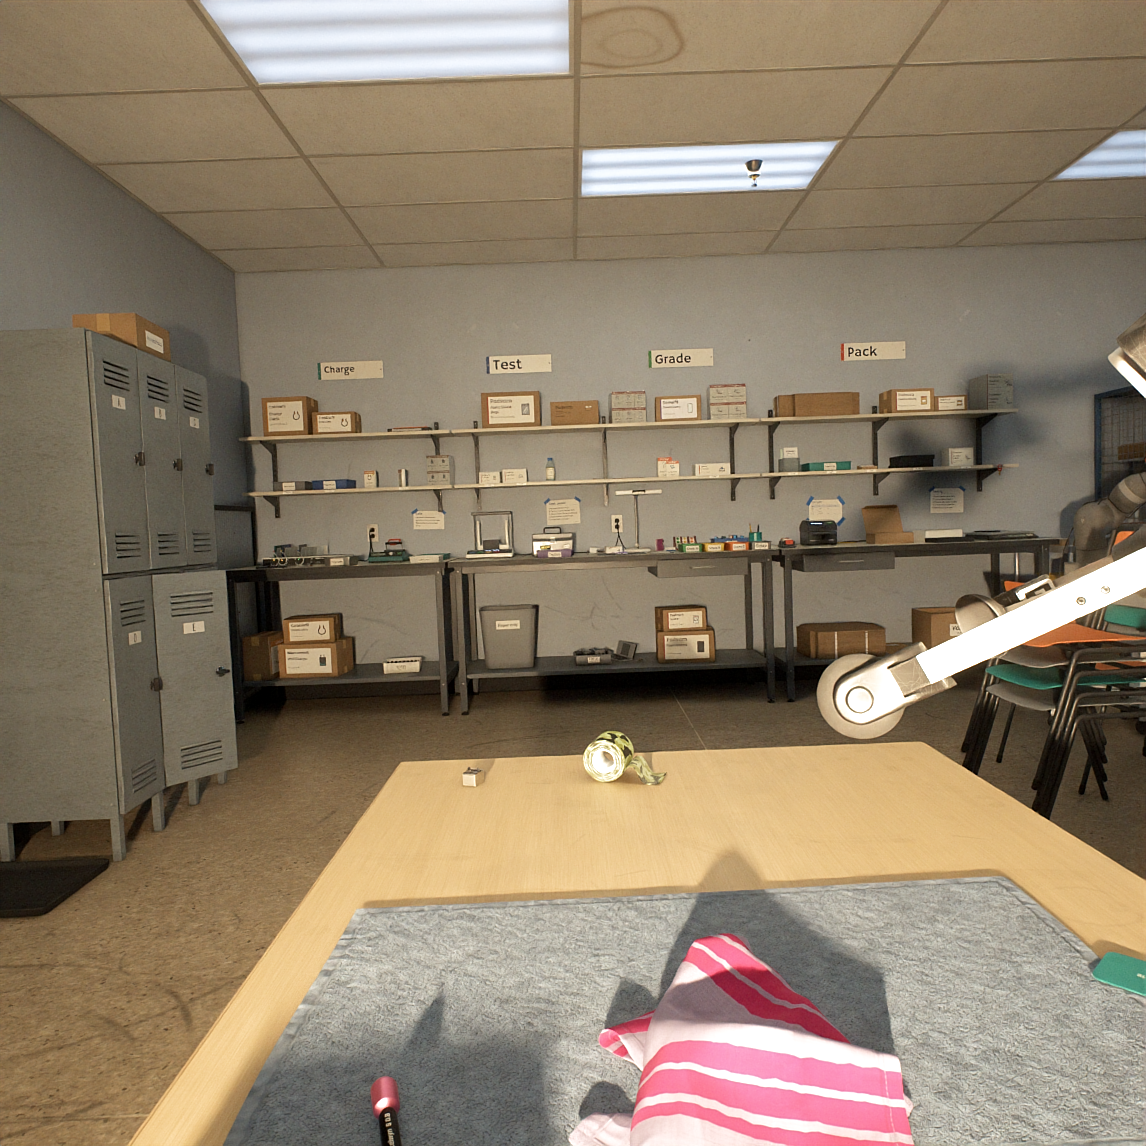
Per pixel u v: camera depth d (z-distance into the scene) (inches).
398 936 27.62
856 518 221.69
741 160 160.20
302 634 203.71
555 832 36.85
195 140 143.97
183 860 114.92
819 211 189.16
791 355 219.09
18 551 112.77
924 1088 19.42
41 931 95.51
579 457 220.21
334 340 217.98
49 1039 74.68
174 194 166.33
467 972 25.23
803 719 180.65
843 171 167.45
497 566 195.50
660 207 183.04
